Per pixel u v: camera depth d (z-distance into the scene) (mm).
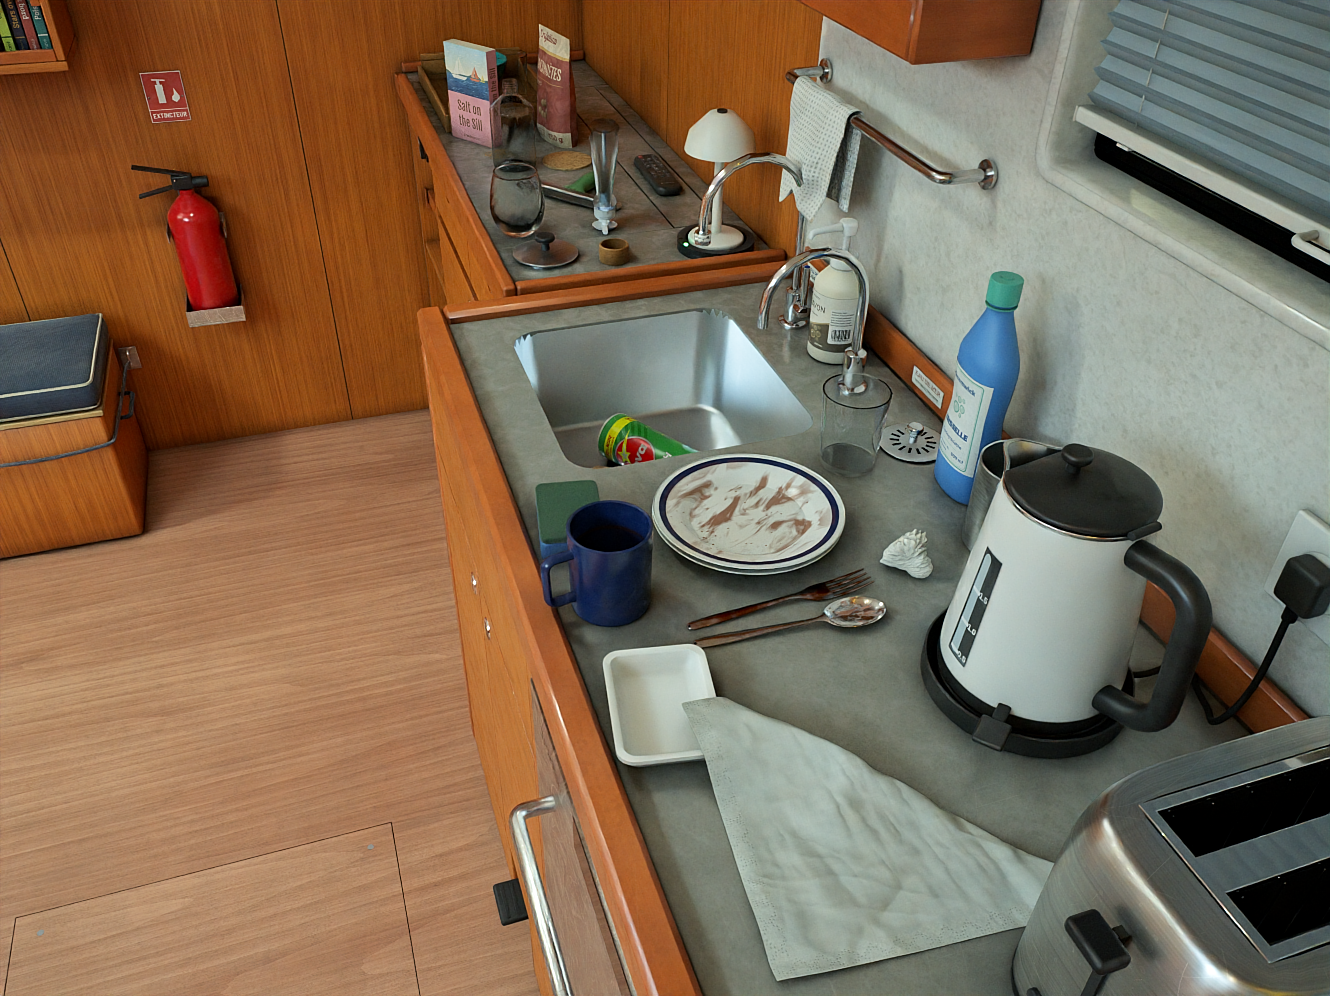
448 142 2116
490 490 1162
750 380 1493
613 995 877
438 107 2201
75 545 2503
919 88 1261
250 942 1740
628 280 1625
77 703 2135
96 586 2408
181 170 2460
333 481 2738
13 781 1983
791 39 1547
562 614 1032
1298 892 623
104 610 2347
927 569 1072
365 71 2464
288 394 2861
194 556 2496
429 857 1872
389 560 2498
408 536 2569
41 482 2387
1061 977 668
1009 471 854
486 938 1753
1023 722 898
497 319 1504
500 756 1527
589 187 1915
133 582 2421
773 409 1433
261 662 2233
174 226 2426
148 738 2068
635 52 2221
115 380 2549
